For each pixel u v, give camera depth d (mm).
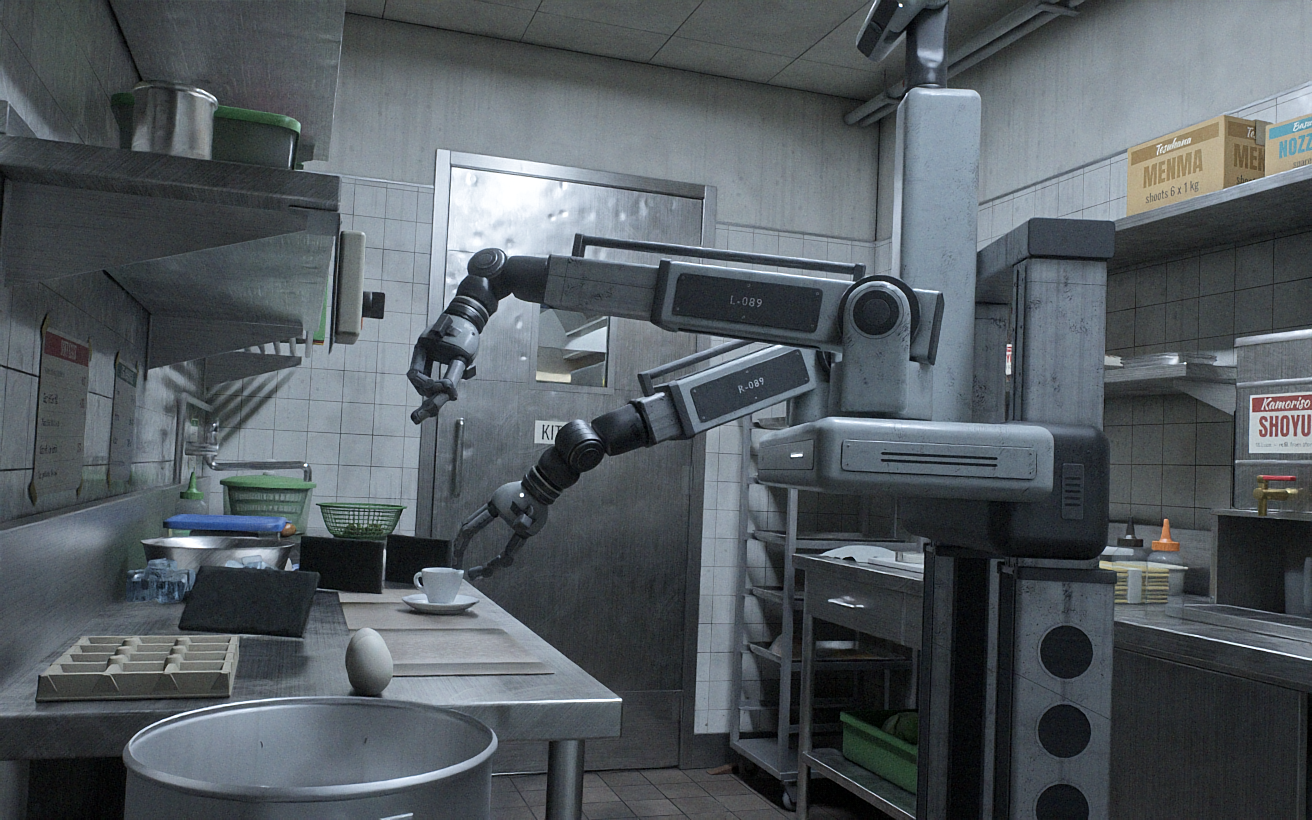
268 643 1265
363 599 1683
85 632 1282
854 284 1304
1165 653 1800
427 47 3455
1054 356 1316
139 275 1495
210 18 1423
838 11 3205
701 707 3678
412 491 3394
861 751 2922
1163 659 1810
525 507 1546
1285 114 2308
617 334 3624
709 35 3424
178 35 1487
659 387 1599
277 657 1181
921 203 1491
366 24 3396
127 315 1691
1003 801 1312
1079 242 1315
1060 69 3022
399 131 3419
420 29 3450
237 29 1456
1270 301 2316
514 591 3487
